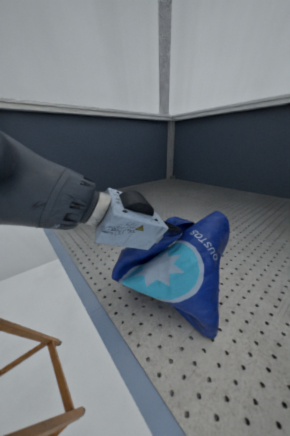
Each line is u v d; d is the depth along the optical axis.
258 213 0.674
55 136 0.728
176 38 0.900
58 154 0.774
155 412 0.187
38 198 0.137
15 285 1.166
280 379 0.208
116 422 0.580
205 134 0.965
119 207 0.185
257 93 0.763
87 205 0.167
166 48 0.967
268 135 0.749
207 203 0.799
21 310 0.987
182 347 0.244
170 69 1.013
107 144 0.898
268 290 0.330
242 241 0.492
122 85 0.992
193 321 0.268
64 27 0.726
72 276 0.384
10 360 0.757
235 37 0.723
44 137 0.705
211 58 0.827
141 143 1.035
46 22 0.688
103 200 0.187
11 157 0.114
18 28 0.654
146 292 0.252
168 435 0.172
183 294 0.235
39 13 0.665
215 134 0.922
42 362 0.747
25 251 1.198
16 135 0.645
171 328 0.269
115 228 0.171
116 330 0.270
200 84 0.927
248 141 0.820
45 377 0.698
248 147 0.834
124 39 0.877
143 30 0.907
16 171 0.124
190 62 0.909
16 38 0.664
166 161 1.269
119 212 0.169
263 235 0.519
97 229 0.193
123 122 0.889
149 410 0.189
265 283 0.346
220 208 0.735
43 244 1.258
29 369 0.724
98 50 0.837
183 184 1.166
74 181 0.158
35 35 0.689
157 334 0.261
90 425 0.575
